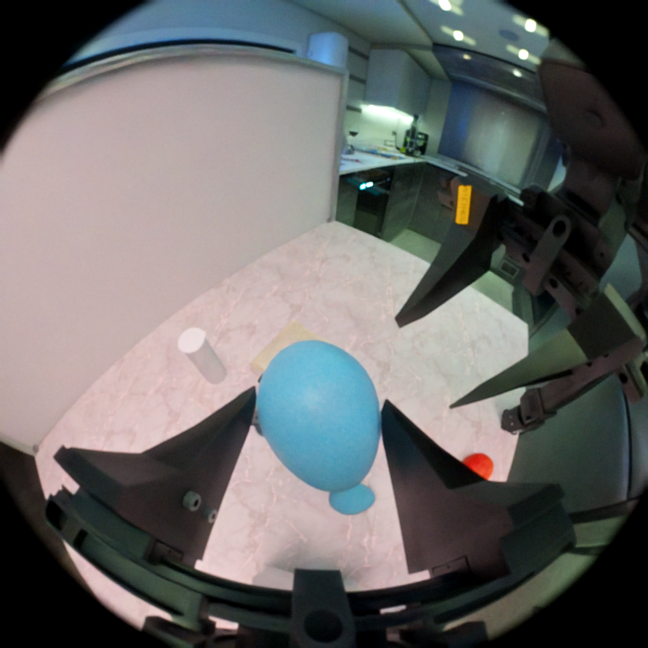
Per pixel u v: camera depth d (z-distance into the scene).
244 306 0.562
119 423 0.315
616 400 0.266
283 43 0.622
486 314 0.608
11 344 0.123
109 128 0.160
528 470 0.556
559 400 0.223
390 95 1.300
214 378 0.397
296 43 0.664
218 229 0.517
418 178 1.898
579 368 0.058
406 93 1.326
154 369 0.417
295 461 0.075
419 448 0.064
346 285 0.639
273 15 0.409
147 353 0.440
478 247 0.092
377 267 0.709
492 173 1.847
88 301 0.294
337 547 0.234
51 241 0.171
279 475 0.317
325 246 0.770
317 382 0.081
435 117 1.808
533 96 0.671
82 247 0.239
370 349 0.502
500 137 1.476
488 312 0.615
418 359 0.490
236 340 0.492
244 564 0.195
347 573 0.198
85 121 0.111
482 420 0.386
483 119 1.457
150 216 0.344
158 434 0.325
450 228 0.094
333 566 0.208
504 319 0.600
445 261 0.092
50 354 0.226
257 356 0.446
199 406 0.381
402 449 0.073
